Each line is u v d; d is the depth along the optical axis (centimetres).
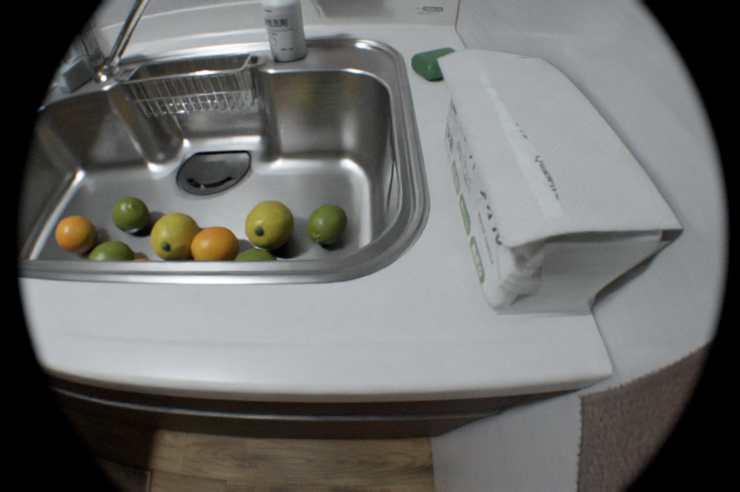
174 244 42.7
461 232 28.1
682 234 15.3
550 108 21.7
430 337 22.3
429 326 22.8
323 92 52.1
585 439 14.8
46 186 53.7
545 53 28.8
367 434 66.6
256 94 60.0
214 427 60.2
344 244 50.6
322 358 21.3
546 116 21.1
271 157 62.0
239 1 54.4
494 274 20.6
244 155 65.0
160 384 20.2
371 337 22.3
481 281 23.2
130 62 54.1
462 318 23.2
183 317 23.1
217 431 69.5
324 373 20.7
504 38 37.7
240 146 66.0
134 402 37.4
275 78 49.9
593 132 19.9
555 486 26.3
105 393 33.8
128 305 23.5
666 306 16.4
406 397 21.8
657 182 17.1
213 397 22.4
